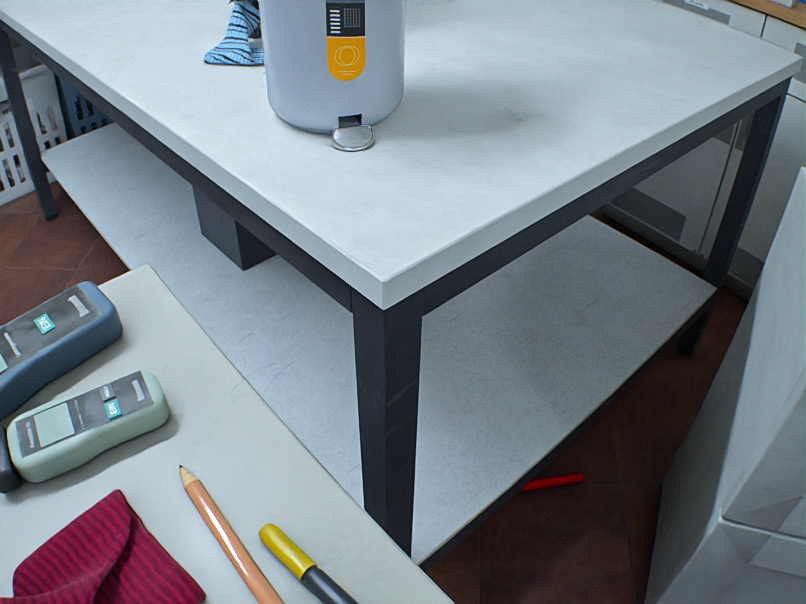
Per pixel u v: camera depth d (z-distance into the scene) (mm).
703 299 1413
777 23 1299
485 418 1152
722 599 957
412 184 623
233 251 1437
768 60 1030
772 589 896
